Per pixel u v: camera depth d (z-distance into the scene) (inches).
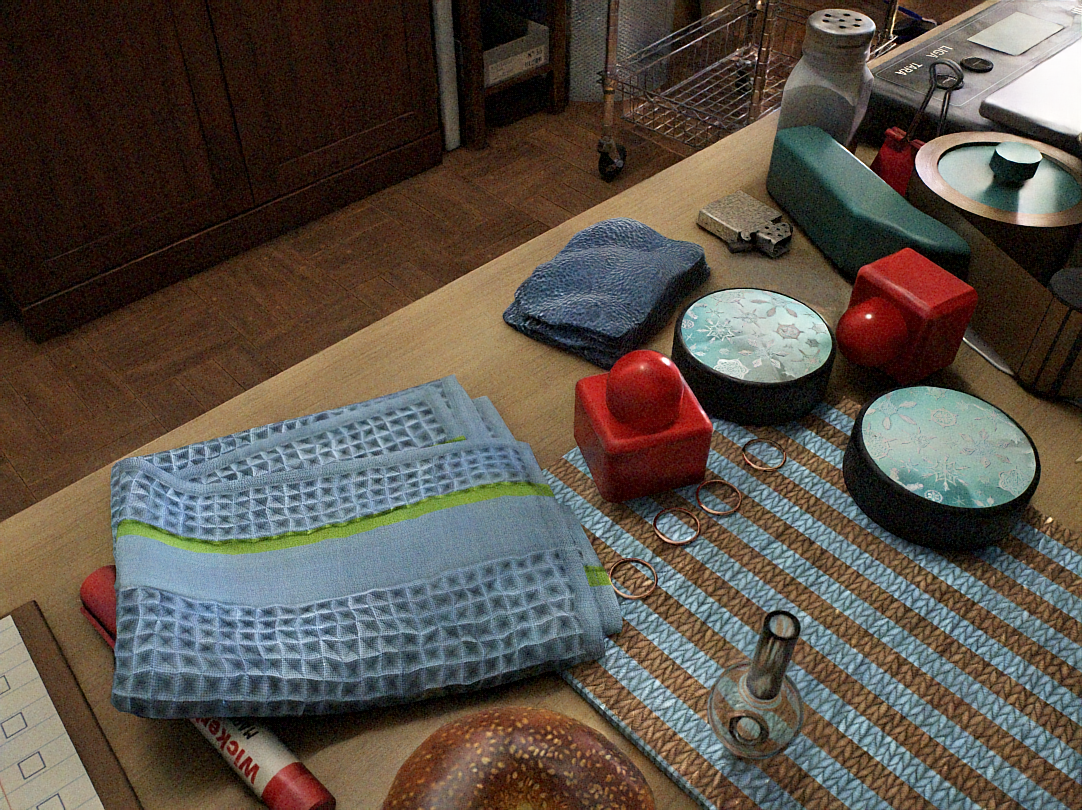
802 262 21.10
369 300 67.66
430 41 74.02
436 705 13.28
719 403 16.91
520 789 11.42
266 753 12.05
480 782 11.29
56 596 14.56
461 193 78.20
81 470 55.65
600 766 11.54
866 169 20.69
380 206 76.70
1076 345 16.83
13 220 58.42
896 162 23.06
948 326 17.24
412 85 75.02
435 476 15.47
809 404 17.06
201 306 67.13
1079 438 17.14
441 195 77.95
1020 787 12.24
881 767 12.44
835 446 16.71
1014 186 19.61
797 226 22.15
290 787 11.74
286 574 13.95
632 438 14.99
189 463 16.04
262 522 14.86
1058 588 14.52
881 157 23.38
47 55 55.09
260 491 15.35
